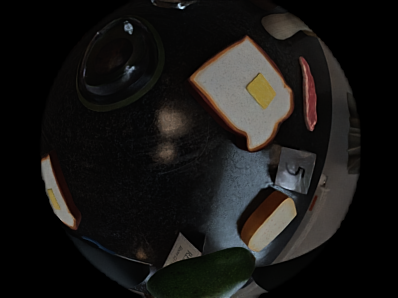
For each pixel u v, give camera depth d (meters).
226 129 0.184
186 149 0.183
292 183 0.207
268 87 0.168
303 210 0.286
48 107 0.110
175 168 0.183
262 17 0.176
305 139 0.239
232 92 0.161
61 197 0.120
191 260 0.080
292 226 0.286
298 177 0.199
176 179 0.186
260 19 0.176
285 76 0.205
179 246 0.194
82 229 0.156
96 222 0.164
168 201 0.188
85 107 0.140
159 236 0.194
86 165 0.151
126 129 0.160
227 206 0.213
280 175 0.224
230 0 0.155
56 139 0.129
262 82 0.165
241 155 0.204
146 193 0.179
